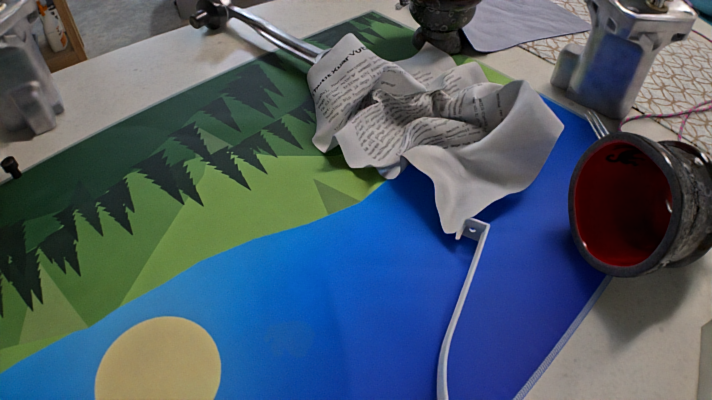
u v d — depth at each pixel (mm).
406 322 239
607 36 323
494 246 274
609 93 354
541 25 481
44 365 215
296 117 362
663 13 287
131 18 2143
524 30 471
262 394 212
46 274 256
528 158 290
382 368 222
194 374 217
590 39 341
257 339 232
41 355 219
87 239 276
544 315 241
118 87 401
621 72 335
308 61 393
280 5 517
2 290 246
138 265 263
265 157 329
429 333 235
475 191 299
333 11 504
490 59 433
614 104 357
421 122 321
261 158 329
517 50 448
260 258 268
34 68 337
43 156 335
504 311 243
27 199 299
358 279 258
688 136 353
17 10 305
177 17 2125
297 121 359
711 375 199
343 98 332
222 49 445
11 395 202
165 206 296
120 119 363
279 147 337
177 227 284
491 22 471
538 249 272
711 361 205
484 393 212
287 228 284
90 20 2157
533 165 291
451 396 211
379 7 513
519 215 292
